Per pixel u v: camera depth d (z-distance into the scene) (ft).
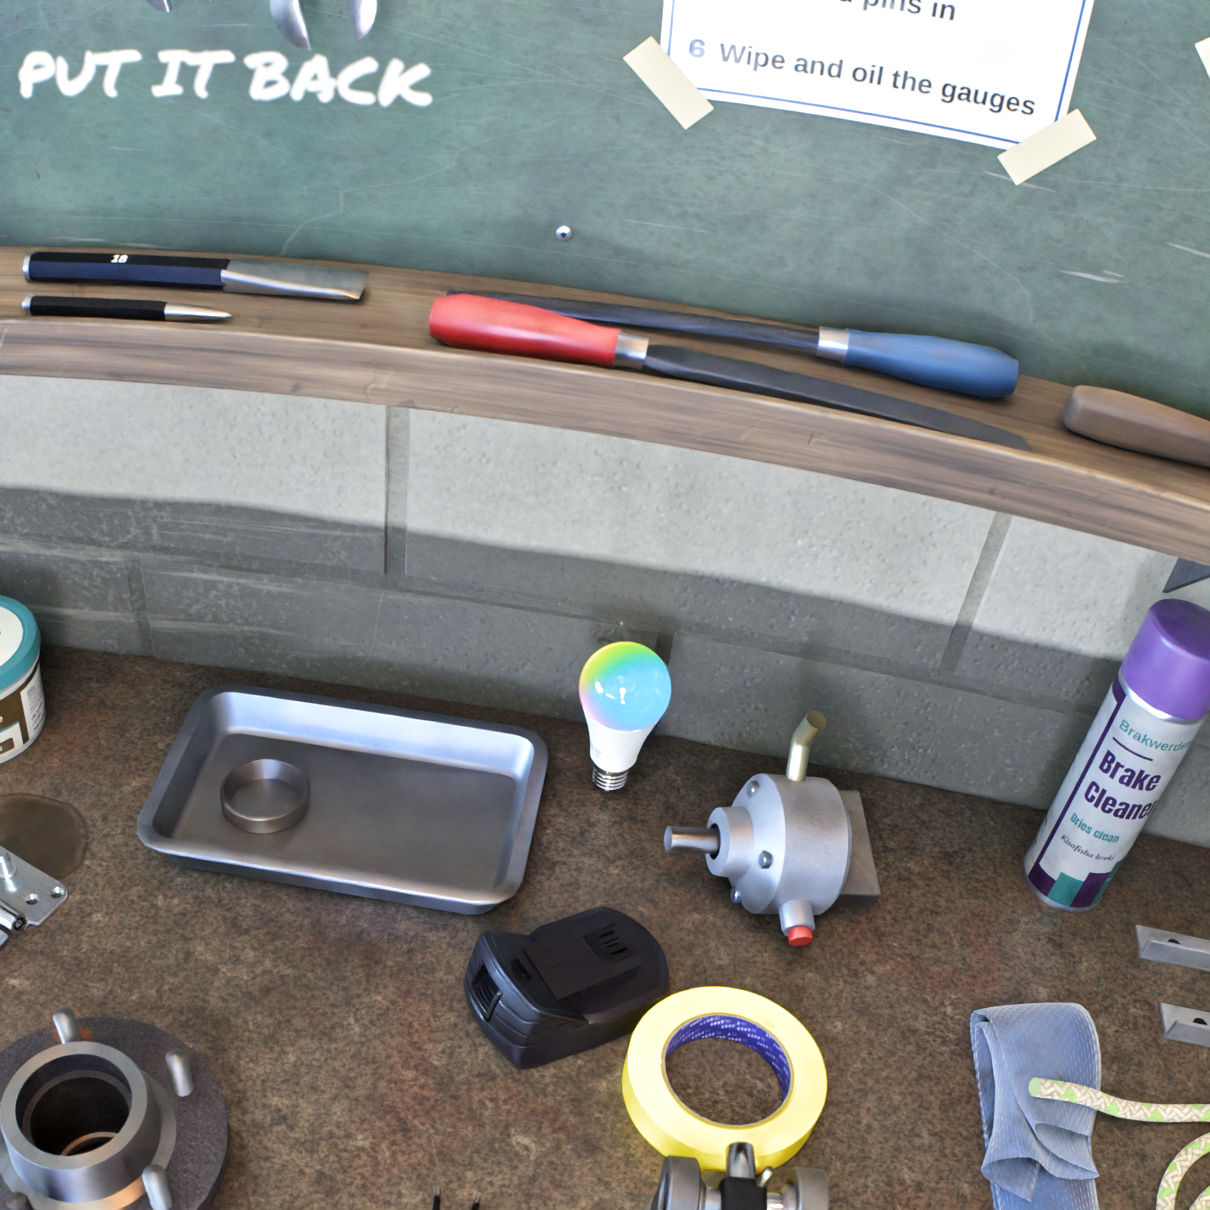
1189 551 1.941
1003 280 2.057
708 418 1.957
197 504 2.924
